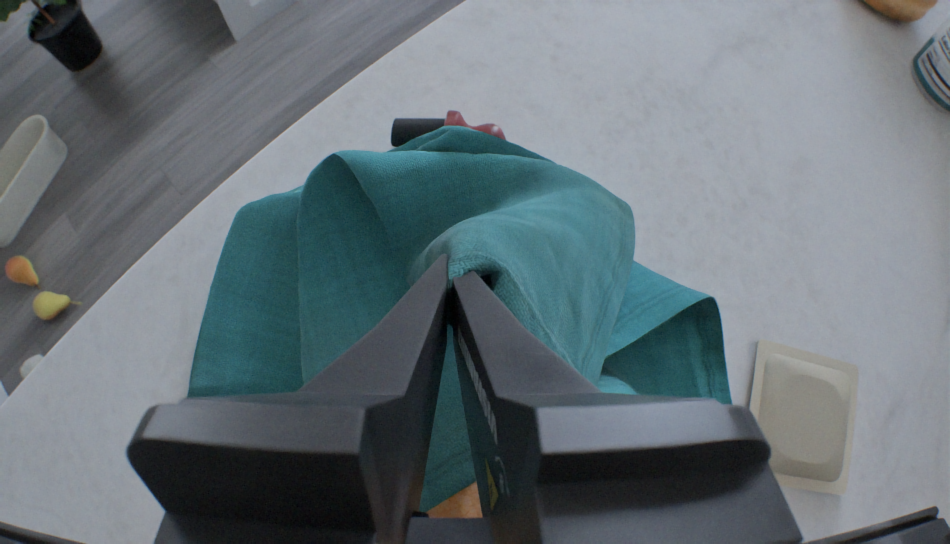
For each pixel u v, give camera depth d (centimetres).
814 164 23.6
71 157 119.6
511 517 6.8
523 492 5.9
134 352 18.6
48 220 113.4
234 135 123.9
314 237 19.5
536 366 8.0
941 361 20.6
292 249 20.0
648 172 22.6
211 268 20.0
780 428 18.6
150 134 122.9
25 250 110.3
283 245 19.8
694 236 21.7
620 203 19.8
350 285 19.3
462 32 24.6
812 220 22.5
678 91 24.3
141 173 119.1
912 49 28.0
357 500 5.2
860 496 18.3
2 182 108.5
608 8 25.9
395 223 18.5
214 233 20.5
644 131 23.3
